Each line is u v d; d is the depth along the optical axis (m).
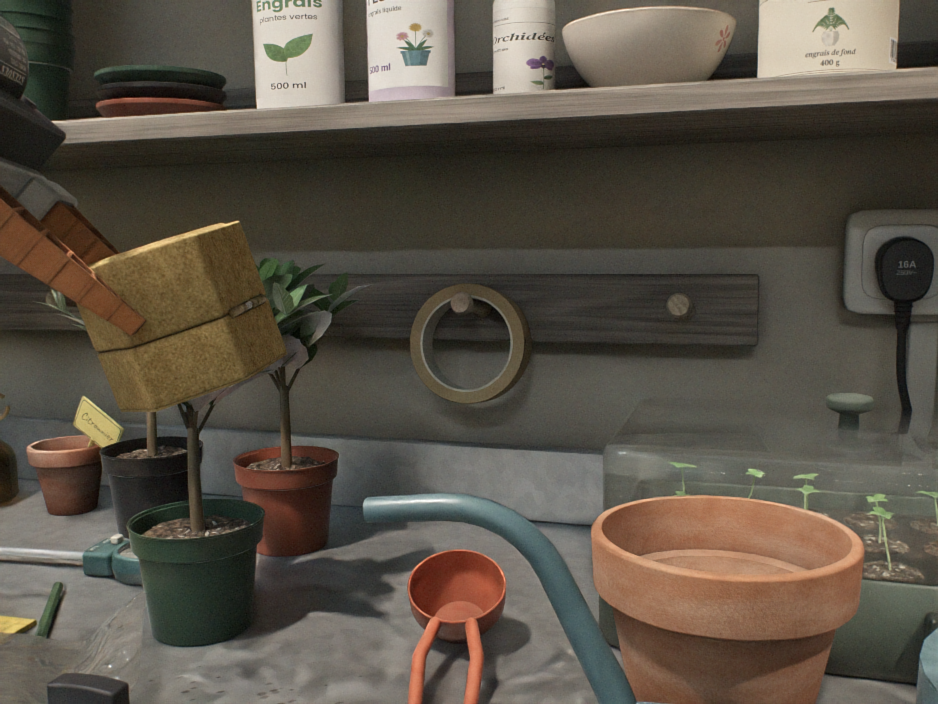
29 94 0.799
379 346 0.913
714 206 0.800
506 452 0.850
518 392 0.875
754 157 0.785
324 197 0.911
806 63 0.606
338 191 0.905
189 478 0.613
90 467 0.888
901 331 0.714
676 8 0.630
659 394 0.835
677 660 0.418
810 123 0.641
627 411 0.845
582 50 0.671
